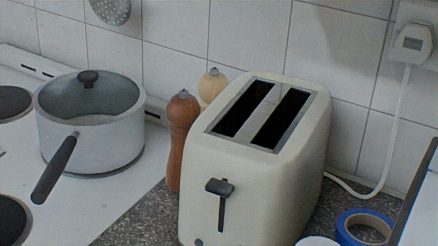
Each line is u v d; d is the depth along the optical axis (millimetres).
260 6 945
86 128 954
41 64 1298
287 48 949
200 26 1034
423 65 795
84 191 982
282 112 858
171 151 928
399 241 670
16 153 1077
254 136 753
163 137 1121
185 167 763
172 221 890
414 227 653
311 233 866
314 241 609
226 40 1014
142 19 1109
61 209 943
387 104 887
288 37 939
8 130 1144
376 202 926
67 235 891
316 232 868
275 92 851
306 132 761
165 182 972
